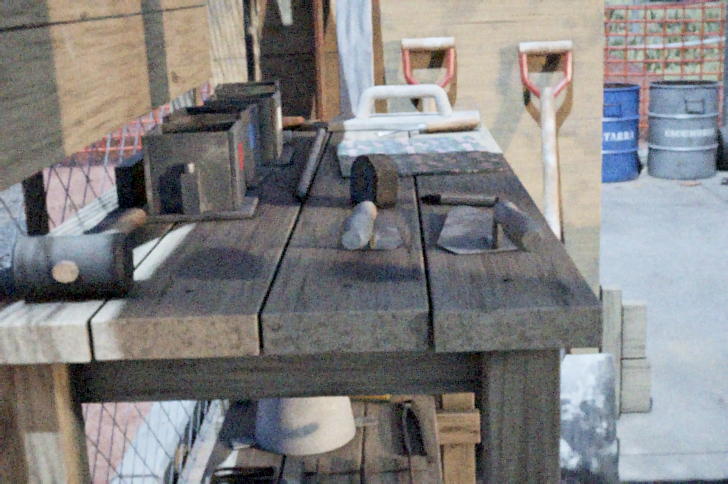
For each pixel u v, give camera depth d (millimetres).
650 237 4435
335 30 2392
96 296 968
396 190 1289
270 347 902
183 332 899
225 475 1832
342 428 1969
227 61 2416
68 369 1000
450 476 2213
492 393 954
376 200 1280
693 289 3686
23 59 1035
